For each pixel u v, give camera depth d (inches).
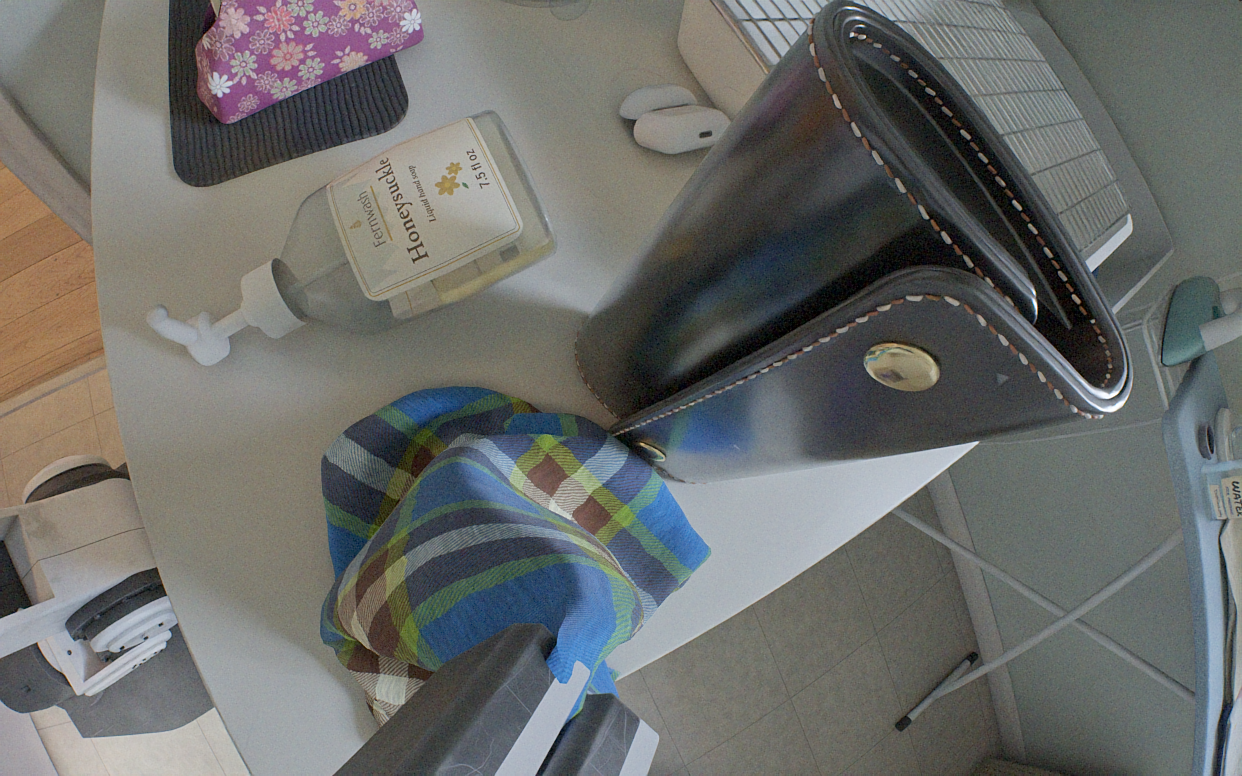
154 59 8.91
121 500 16.56
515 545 3.86
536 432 8.75
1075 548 39.73
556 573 2.99
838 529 10.76
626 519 8.80
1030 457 42.76
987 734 51.08
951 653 51.88
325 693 7.55
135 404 7.64
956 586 53.94
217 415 8.07
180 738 31.13
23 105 12.35
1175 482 19.25
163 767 29.85
